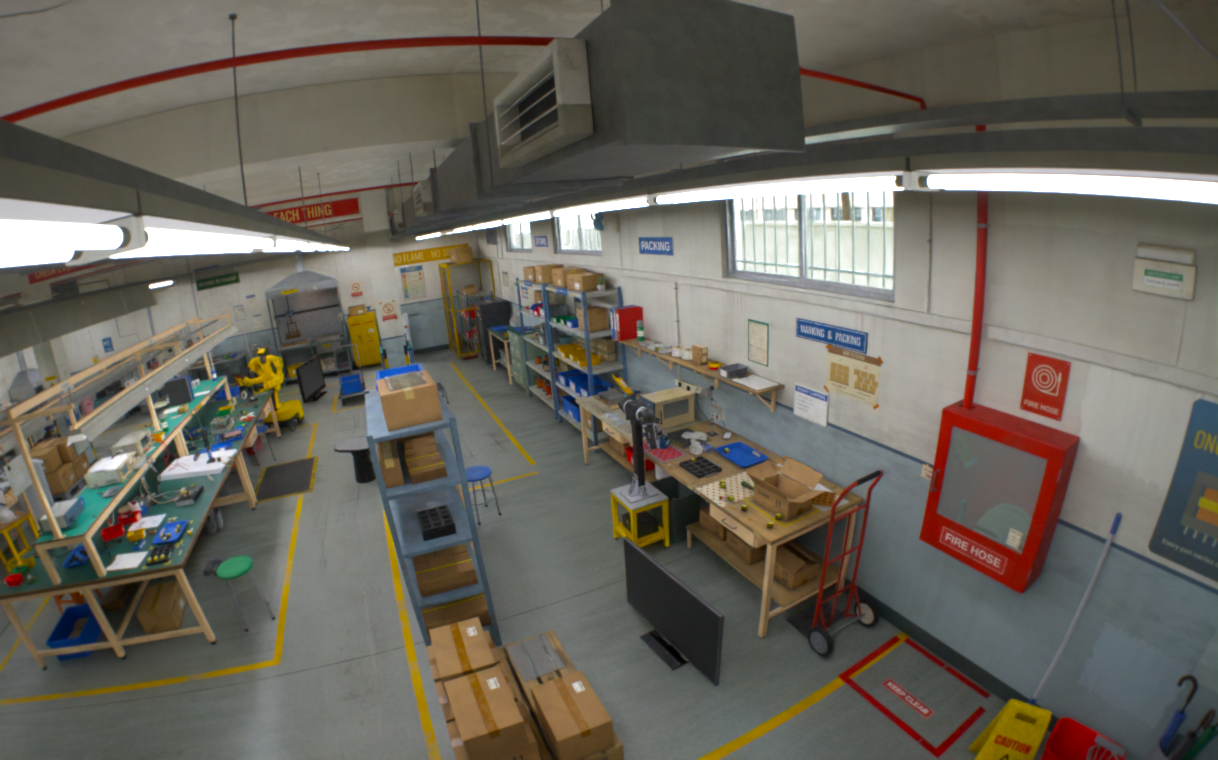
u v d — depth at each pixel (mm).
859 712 2373
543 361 7583
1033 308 1891
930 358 2484
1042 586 1967
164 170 1939
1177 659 1280
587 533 4469
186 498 3717
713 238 4040
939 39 1865
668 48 860
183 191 783
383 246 7254
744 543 3541
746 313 3870
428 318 11814
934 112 1655
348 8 1430
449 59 2162
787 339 3515
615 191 2497
